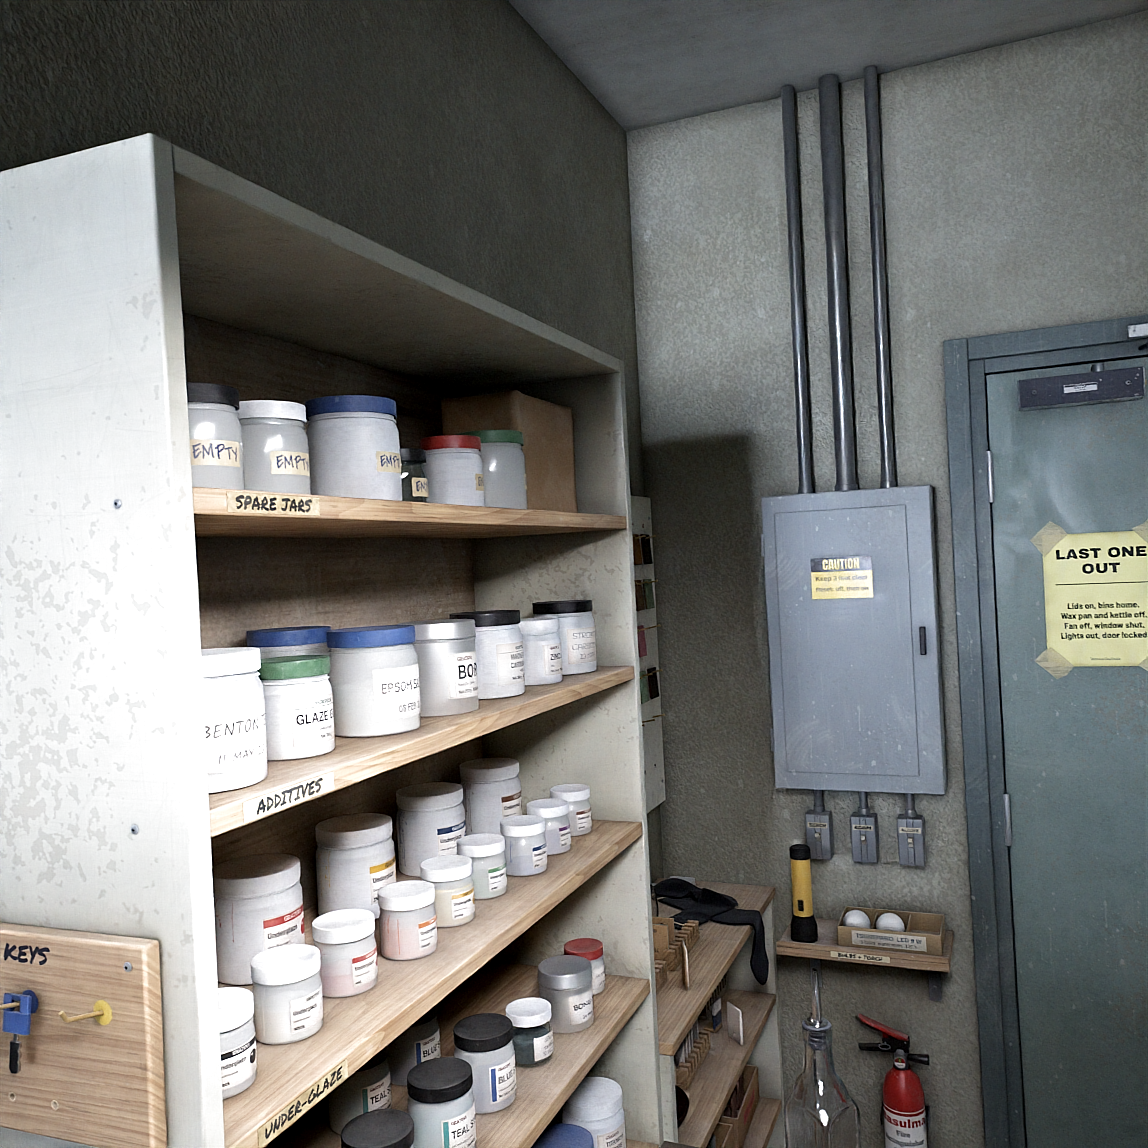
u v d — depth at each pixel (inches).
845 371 89.40
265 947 40.22
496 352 54.02
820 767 89.13
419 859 52.81
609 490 61.89
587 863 53.75
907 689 86.17
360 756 35.72
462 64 68.12
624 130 98.33
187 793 27.80
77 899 29.42
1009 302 86.30
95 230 28.47
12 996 29.01
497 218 71.92
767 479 94.49
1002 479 87.00
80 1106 28.69
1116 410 83.63
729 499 95.91
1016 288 86.07
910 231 89.16
